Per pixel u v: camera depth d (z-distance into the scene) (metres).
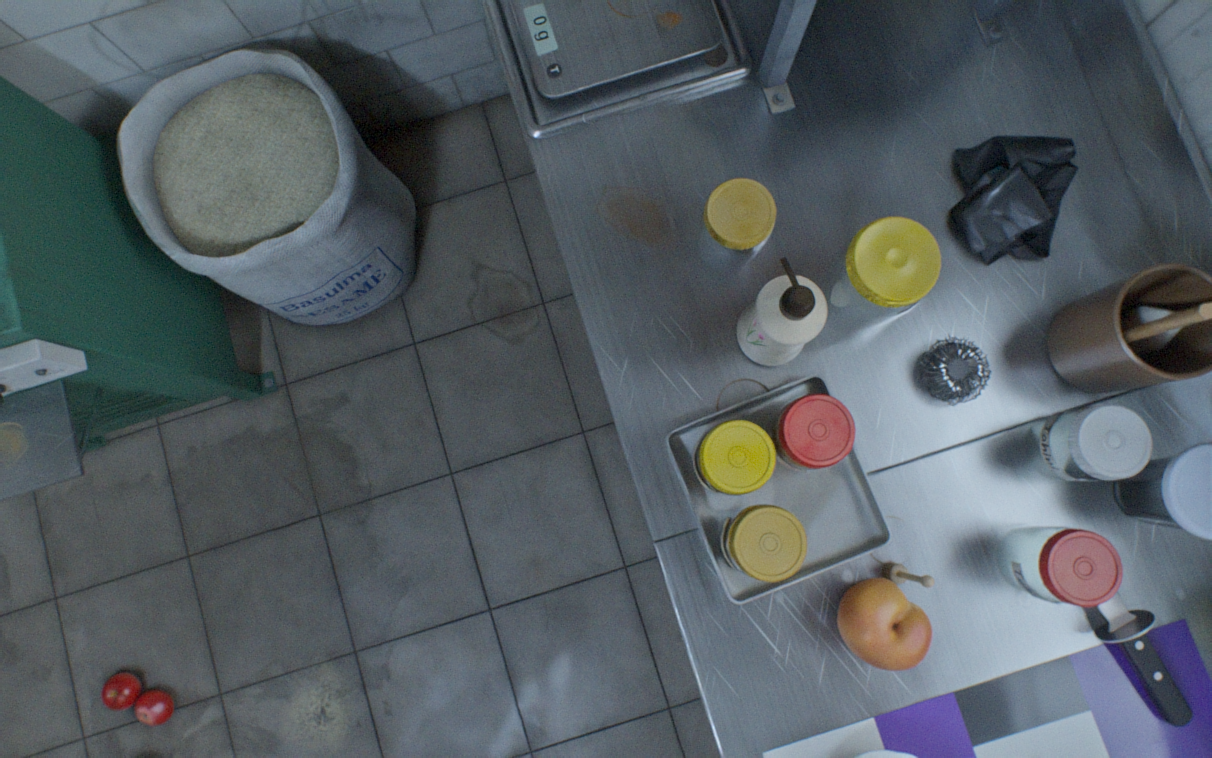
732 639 0.847
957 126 0.916
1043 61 0.924
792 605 0.849
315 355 1.805
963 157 0.890
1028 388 0.873
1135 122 0.868
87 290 1.239
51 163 1.250
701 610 0.852
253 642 1.722
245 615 1.731
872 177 0.911
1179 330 0.813
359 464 1.768
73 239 1.245
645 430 0.880
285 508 1.760
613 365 0.890
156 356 1.381
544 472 1.754
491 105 1.875
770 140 0.921
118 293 1.324
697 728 1.672
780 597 0.851
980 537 0.853
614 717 1.679
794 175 0.914
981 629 0.840
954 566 0.850
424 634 1.714
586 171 0.922
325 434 1.780
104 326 1.255
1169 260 0.881
